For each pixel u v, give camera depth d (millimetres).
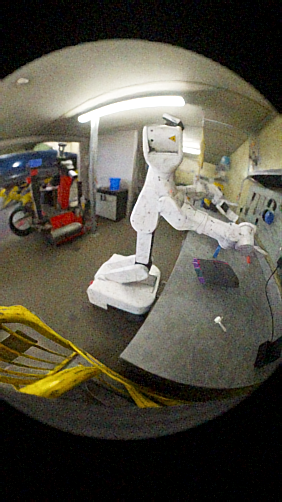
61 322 961
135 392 220
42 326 285
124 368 653
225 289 371
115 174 2814
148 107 948
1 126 556
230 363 125
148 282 1193
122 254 1945
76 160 3859
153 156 357
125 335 934
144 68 230
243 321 231
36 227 1780
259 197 590
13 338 239
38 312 986
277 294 215
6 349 181
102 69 249
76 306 1149
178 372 159
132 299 898
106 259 1824
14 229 2082
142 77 359
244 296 321
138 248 836
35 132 1393
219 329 240
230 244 362
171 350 217
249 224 314
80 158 2817
